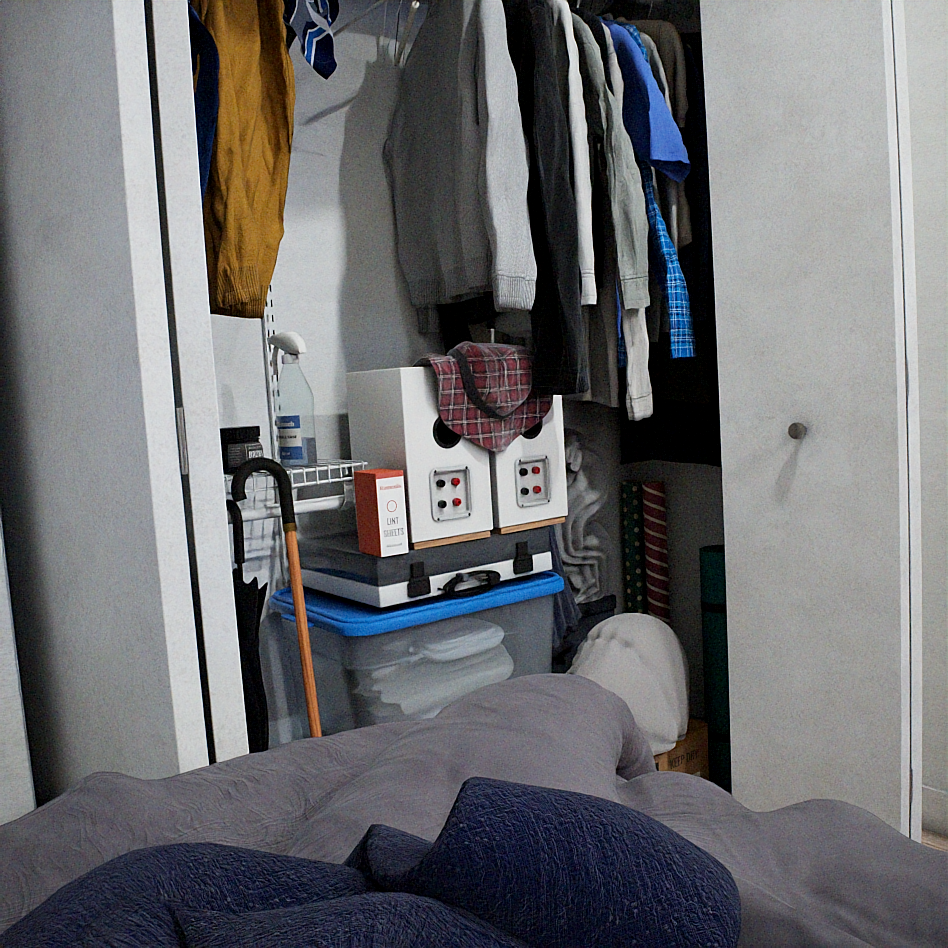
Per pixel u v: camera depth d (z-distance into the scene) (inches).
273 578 82.76
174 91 35.65
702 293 84.25
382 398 73.02
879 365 66.57
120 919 12.66
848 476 69.23
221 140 63.83
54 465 40.80
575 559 95.28
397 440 71.82
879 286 65.92
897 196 65.16
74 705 42.24
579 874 14.18
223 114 63.72
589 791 21.80
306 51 69.08
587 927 13.97
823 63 66.97
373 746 32.51
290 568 68.54
